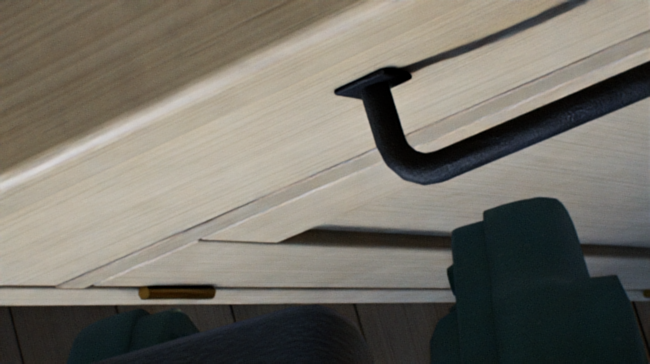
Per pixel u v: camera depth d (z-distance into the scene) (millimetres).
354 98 571
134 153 512
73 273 701
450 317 164
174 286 776
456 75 586
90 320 1642
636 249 1076
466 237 177
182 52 483
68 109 500
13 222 606
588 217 940
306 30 465
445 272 931
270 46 470
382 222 809
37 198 529
